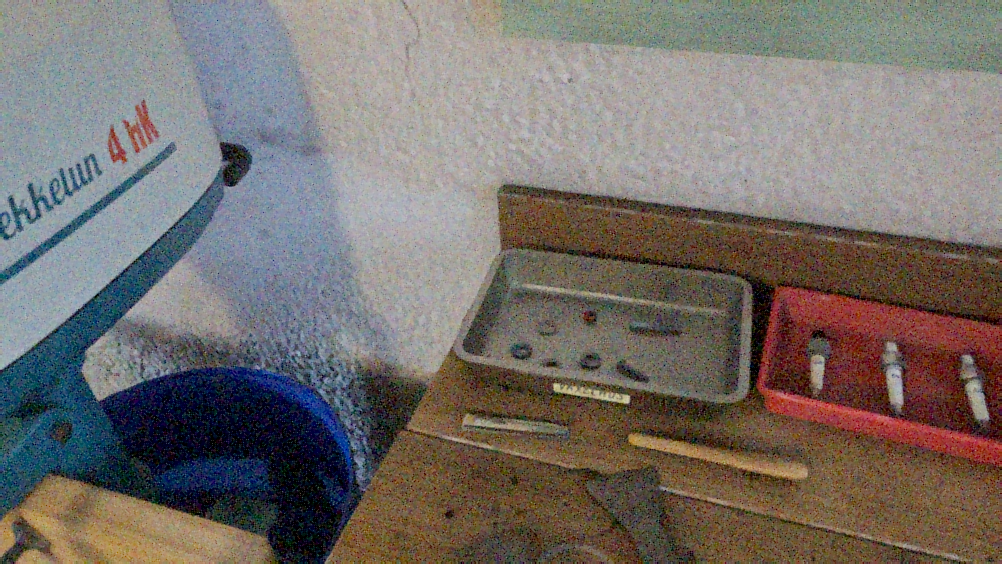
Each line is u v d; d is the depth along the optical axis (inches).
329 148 36.17
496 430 27.03
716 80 28.15
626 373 28.89
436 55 31.14
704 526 23.73
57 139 22.87
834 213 29.81
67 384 28.80
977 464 24.97
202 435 47.00
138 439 45.03
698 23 25.54
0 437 27.36
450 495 25.13
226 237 42.57
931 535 23.05
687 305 31.47
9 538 27.96
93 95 24.00
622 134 30.68
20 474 25.55
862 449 25.69
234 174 33.83
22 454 25.50
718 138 29.45
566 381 27.24
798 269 30.52
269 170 38.42
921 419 26.46
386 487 25.52
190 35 34.76
